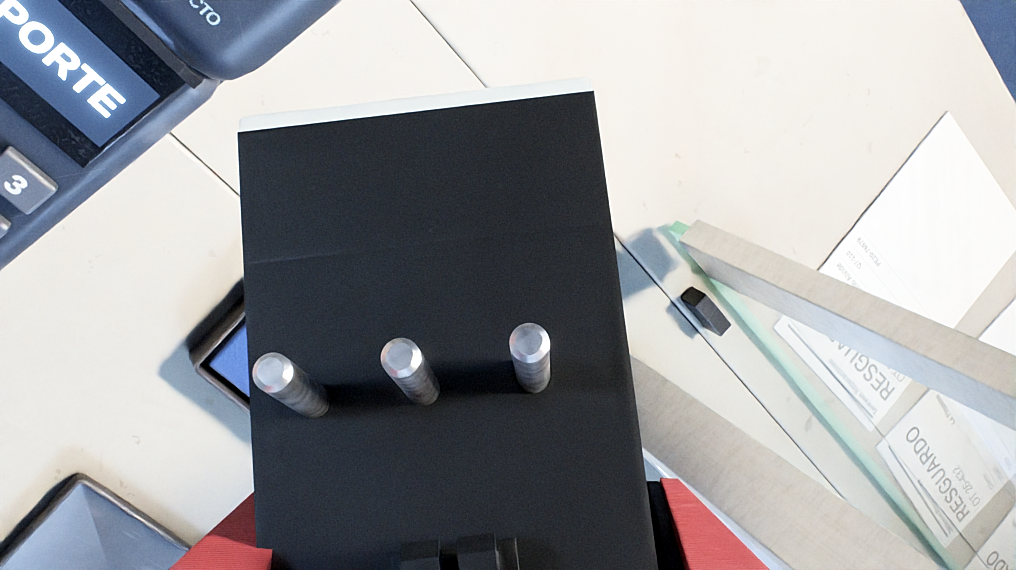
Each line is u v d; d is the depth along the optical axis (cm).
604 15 49.5
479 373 13.1
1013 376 35.7
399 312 13.3
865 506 65.5
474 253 13.5
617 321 13.2
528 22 48.1
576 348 13.1
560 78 49.5
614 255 13.4
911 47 57.3
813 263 58.6
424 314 13.3
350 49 45.2
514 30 47.9
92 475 45.6
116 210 43.1
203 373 44.8
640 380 49.4
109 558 46.6
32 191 30.7
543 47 48.7
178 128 43.2
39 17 28.0
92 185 31.1
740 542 13.4
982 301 64.8
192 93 29.6
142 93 29.3
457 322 13.3
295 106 44.9
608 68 50.3
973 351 37.3
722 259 49.0
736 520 40.9
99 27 28.2
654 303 55.0
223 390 45.3
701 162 53.9
